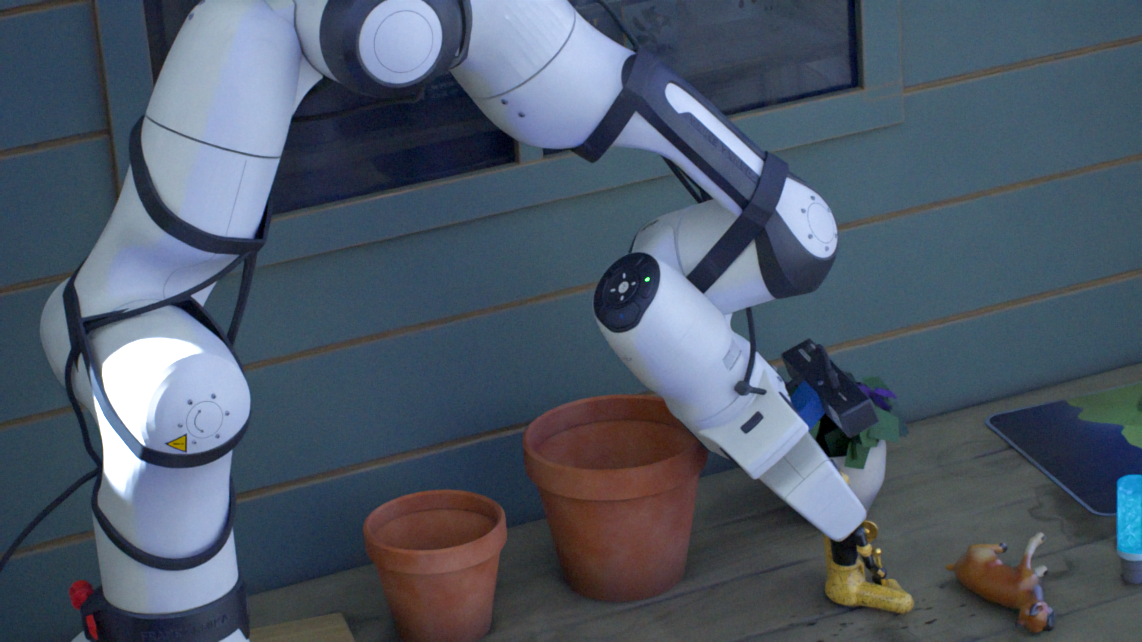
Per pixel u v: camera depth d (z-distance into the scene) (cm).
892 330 324.3
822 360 287.4
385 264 298.9
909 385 327.1
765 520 310.2
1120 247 332.2
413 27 254.5
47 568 295.1
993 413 328.3
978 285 326.6
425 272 300.8
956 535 304.7
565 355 309.9
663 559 296.1
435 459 307.7
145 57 282.0
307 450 302.0
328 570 307.0
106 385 257.7
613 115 268.3
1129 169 329.5
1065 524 305.2
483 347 306.0
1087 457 317.3
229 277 293.0
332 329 298.8
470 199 299.2
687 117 270.2
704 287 278.7
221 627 270.1
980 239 324.9
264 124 258.1
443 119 407.7
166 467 257.2
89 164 284.0
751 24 428.3
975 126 320.1
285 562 304.8
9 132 280.1
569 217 305.1
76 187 284.2
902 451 321.8
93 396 260.3
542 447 300.9
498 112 269.3
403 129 405.4
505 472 311.3
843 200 316.7
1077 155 326.2
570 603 297.8
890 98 314.0
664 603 296.5
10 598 294.6
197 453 256.3
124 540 265.2
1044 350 332.5
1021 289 328.9
